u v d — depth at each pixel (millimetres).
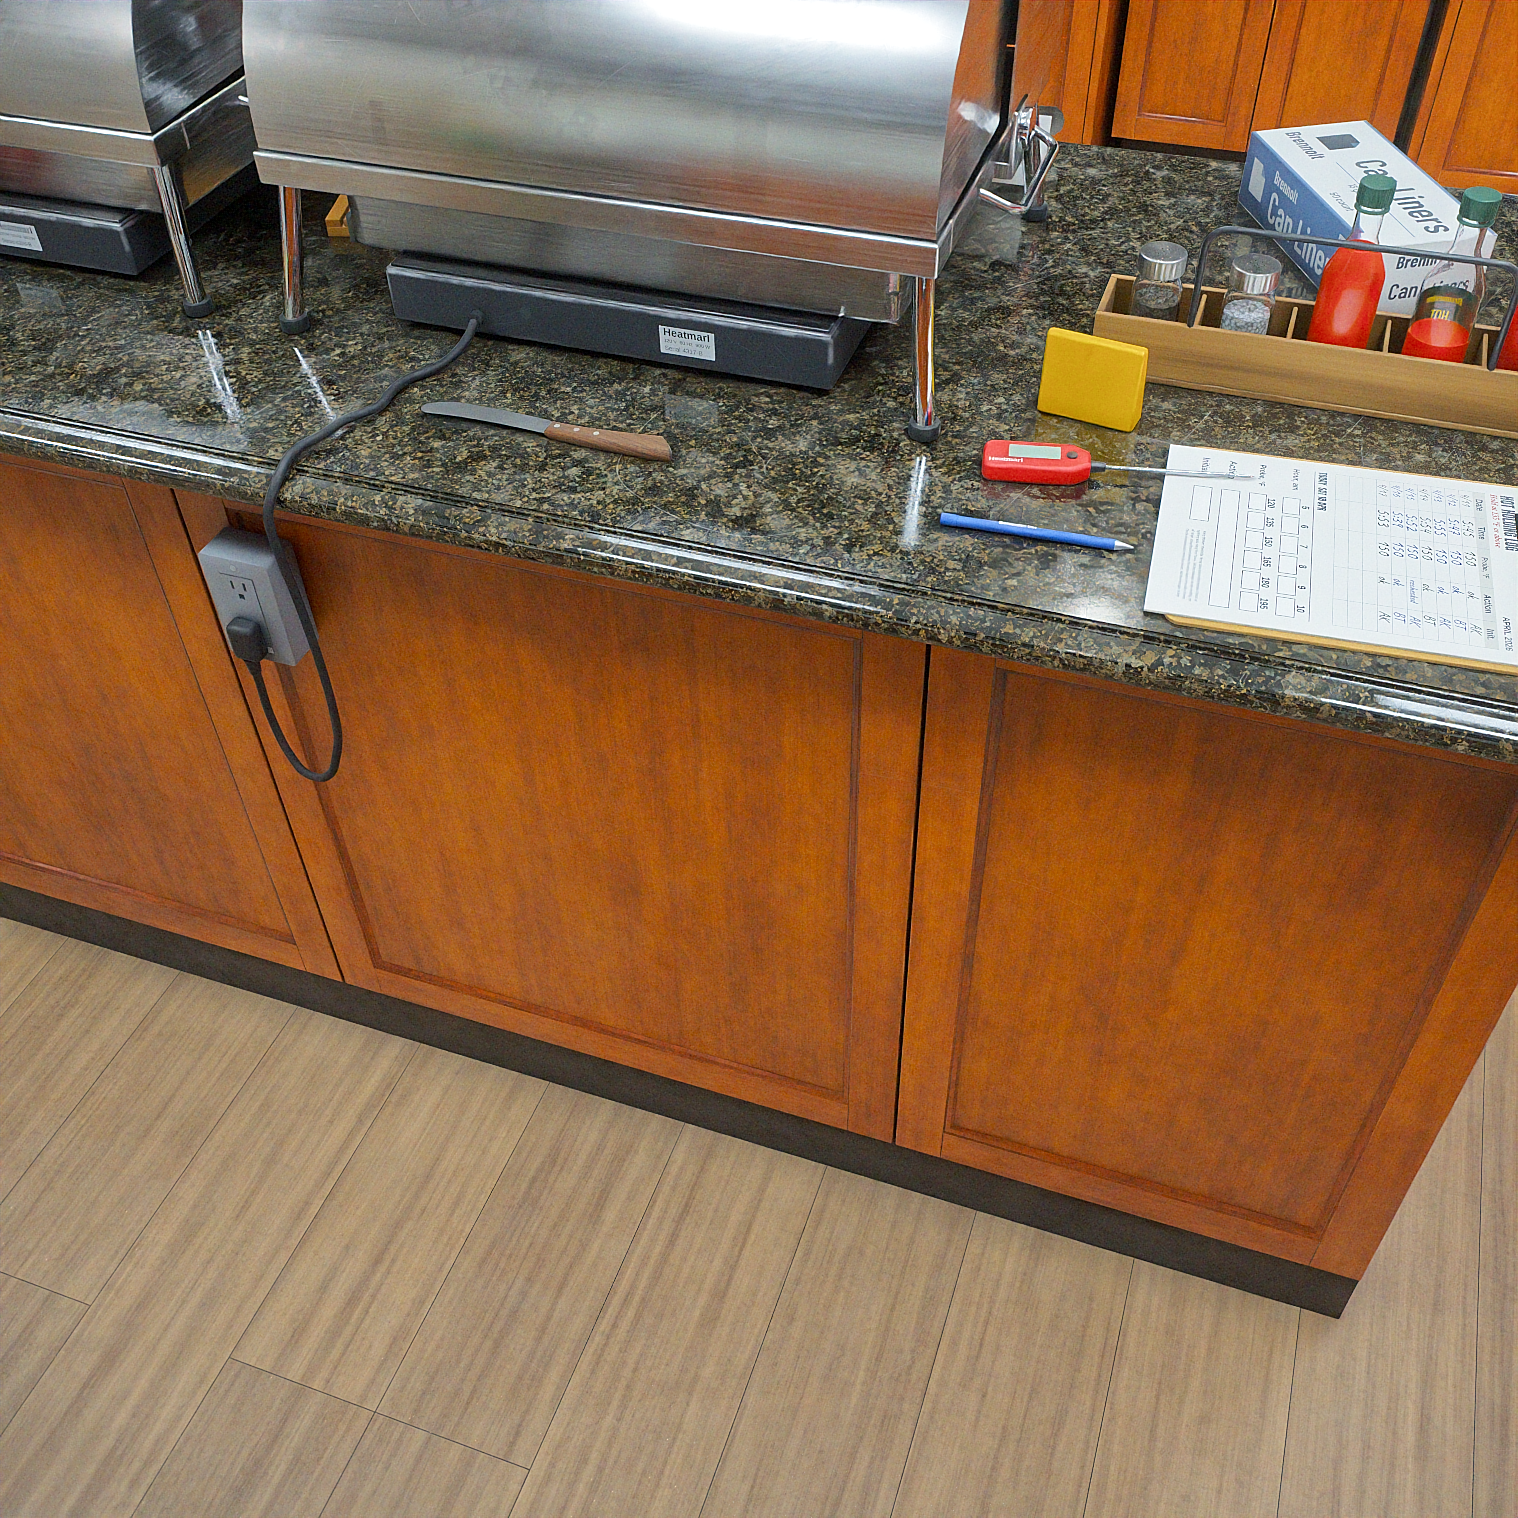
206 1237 1759
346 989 1913
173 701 1612
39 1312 1699
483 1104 1877
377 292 1457
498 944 1718
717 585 1147
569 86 1180
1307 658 1050
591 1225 1758
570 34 1168
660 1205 1773
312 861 1719
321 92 1250
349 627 1432
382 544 1340
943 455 1237
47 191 1470
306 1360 1653
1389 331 1257
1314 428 1251
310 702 1532
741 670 1295
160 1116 1876
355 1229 1762
